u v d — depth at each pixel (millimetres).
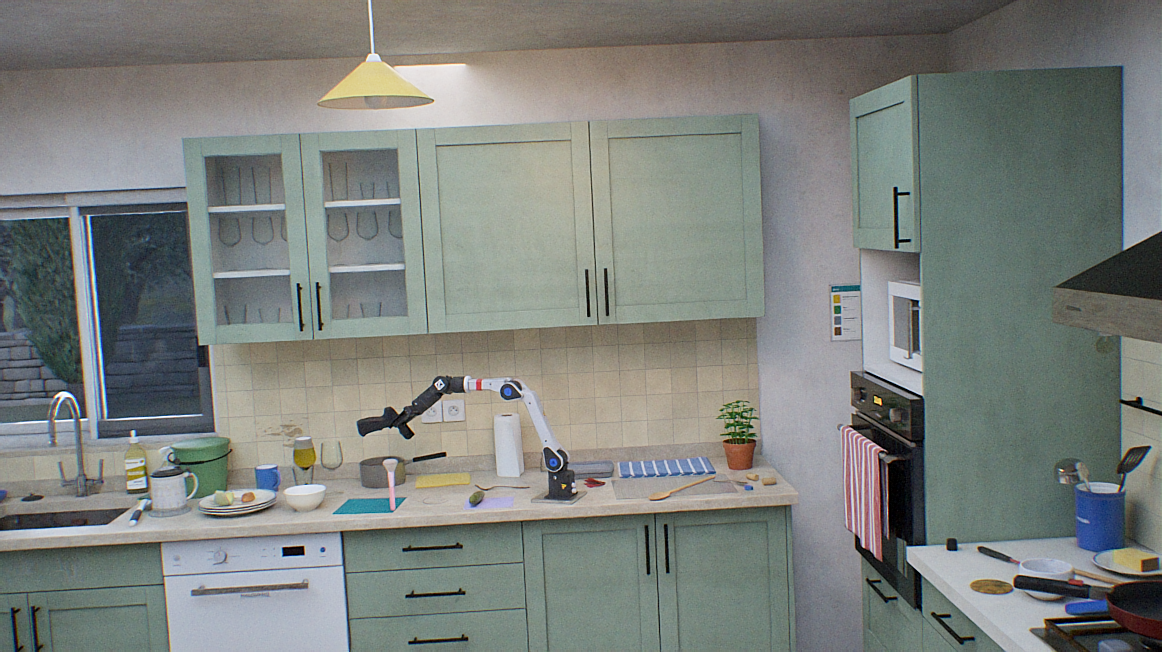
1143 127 2930
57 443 4323
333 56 4139
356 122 4202
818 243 4330
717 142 3945
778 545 3831
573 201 3938
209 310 3902
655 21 3721
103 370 4281
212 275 3895
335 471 4300
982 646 2689
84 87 4142
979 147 3017
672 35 4024
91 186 4175
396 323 3938
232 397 4263
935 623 3017
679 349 4332
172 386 4300
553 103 4232
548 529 3786
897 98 3110
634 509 3733
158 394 4301
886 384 3352
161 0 3040
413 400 3915
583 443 4346
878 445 3389
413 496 3962
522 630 3813
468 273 3943
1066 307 2383
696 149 3943
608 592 3824
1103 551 2919
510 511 3713
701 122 3928
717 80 4255
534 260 3950
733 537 3828
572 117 4240
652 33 3960
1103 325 2229
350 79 2849
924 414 3079
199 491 4076
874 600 3616
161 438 4301
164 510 3840
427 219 3911
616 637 3839
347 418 4292
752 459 4144
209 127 4177
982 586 2733
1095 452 3109
